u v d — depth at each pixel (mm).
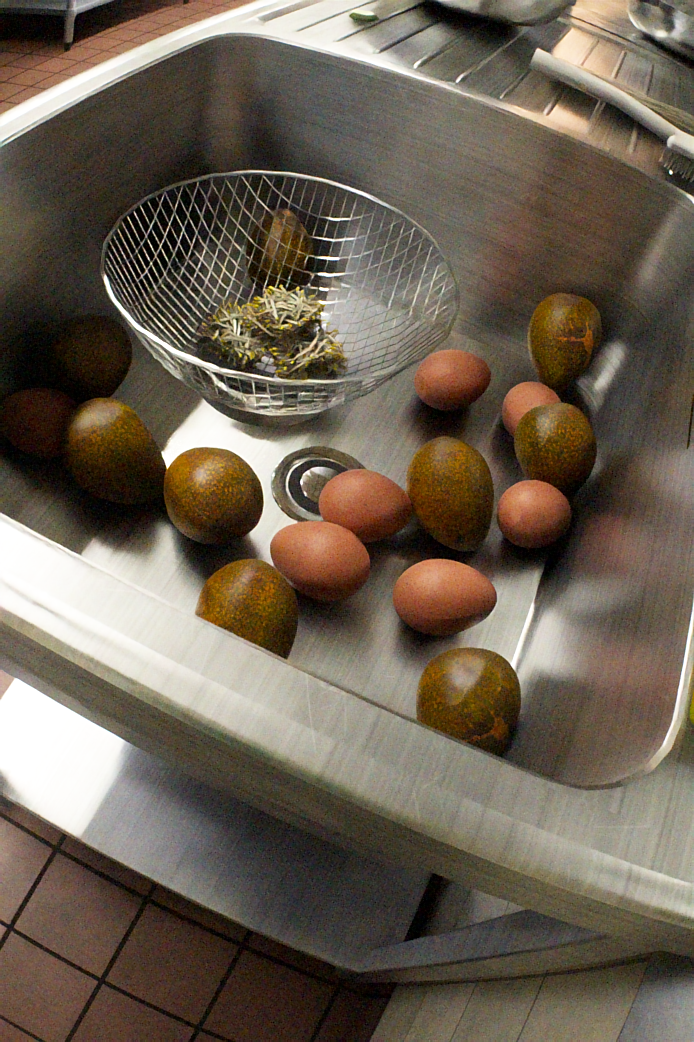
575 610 519
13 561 276
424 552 640
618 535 505
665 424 513
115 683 259
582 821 259
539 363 711
